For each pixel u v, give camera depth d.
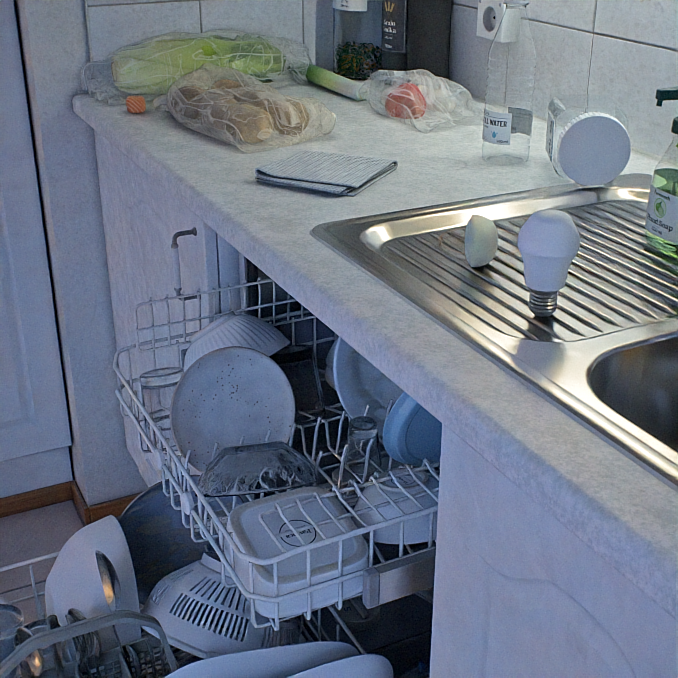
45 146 1.819
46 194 1.873
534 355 0.845
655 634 0.664
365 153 1.441
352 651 1.111
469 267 1.053
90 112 1.699
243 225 1.157
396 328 0.901
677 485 0.670
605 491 0.668
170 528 1.456
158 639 1.239
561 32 1.542
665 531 0.628
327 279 1.007
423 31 1.752
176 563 1.476
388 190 1.279
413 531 1.035
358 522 1.066
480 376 0.817
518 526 0.790
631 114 1.441
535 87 1.624
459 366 0.833
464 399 0.783
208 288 1.401
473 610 0.883
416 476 1.086
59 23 1.749
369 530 0.956
